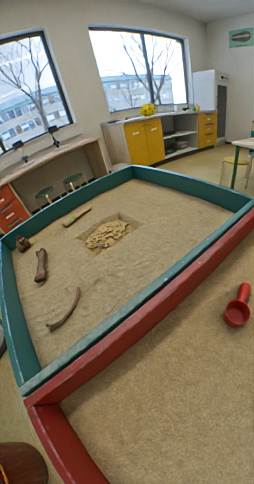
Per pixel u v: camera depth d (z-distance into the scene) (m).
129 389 0.272
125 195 0.729
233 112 2.592
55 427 0.201
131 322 0.274
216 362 0.280
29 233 0.656
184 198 0.635
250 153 1.680
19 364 0.251
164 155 2.404
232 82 2.057
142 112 1.763
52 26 0.627
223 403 0.231
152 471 0.176
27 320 0.396
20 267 0.548
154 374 0.285
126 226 0.601
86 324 0.367
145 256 0.467
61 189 2.277
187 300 0.367
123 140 1.918
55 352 0.334
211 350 0.295
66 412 0.252
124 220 0.626
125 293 0.404
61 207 0.695
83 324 0.368
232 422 0.207
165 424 0.227
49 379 0.239
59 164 2.017
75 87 1.397
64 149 1.592
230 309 0.329
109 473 0.178
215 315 0.338
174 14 0.969
